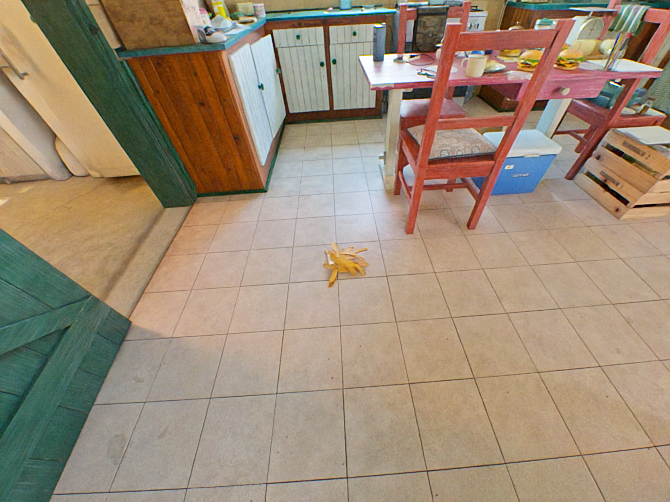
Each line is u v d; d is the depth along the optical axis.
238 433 0.885
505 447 0.828
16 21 1.344
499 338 1.080
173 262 1.454
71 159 2.062
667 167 1.290
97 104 1.303
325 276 1.344
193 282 1.350
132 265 1.451
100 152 1.917
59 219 1.782
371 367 1.022
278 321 1.176
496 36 0.832
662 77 2.278
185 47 1.242
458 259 1.387
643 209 1.489
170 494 0.780
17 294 0.758
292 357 1.061
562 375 0.969
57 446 0.809
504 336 1.085
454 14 1.542
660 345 1.026
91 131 1.800
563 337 1.070
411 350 1.061
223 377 1.016
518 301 1.196
